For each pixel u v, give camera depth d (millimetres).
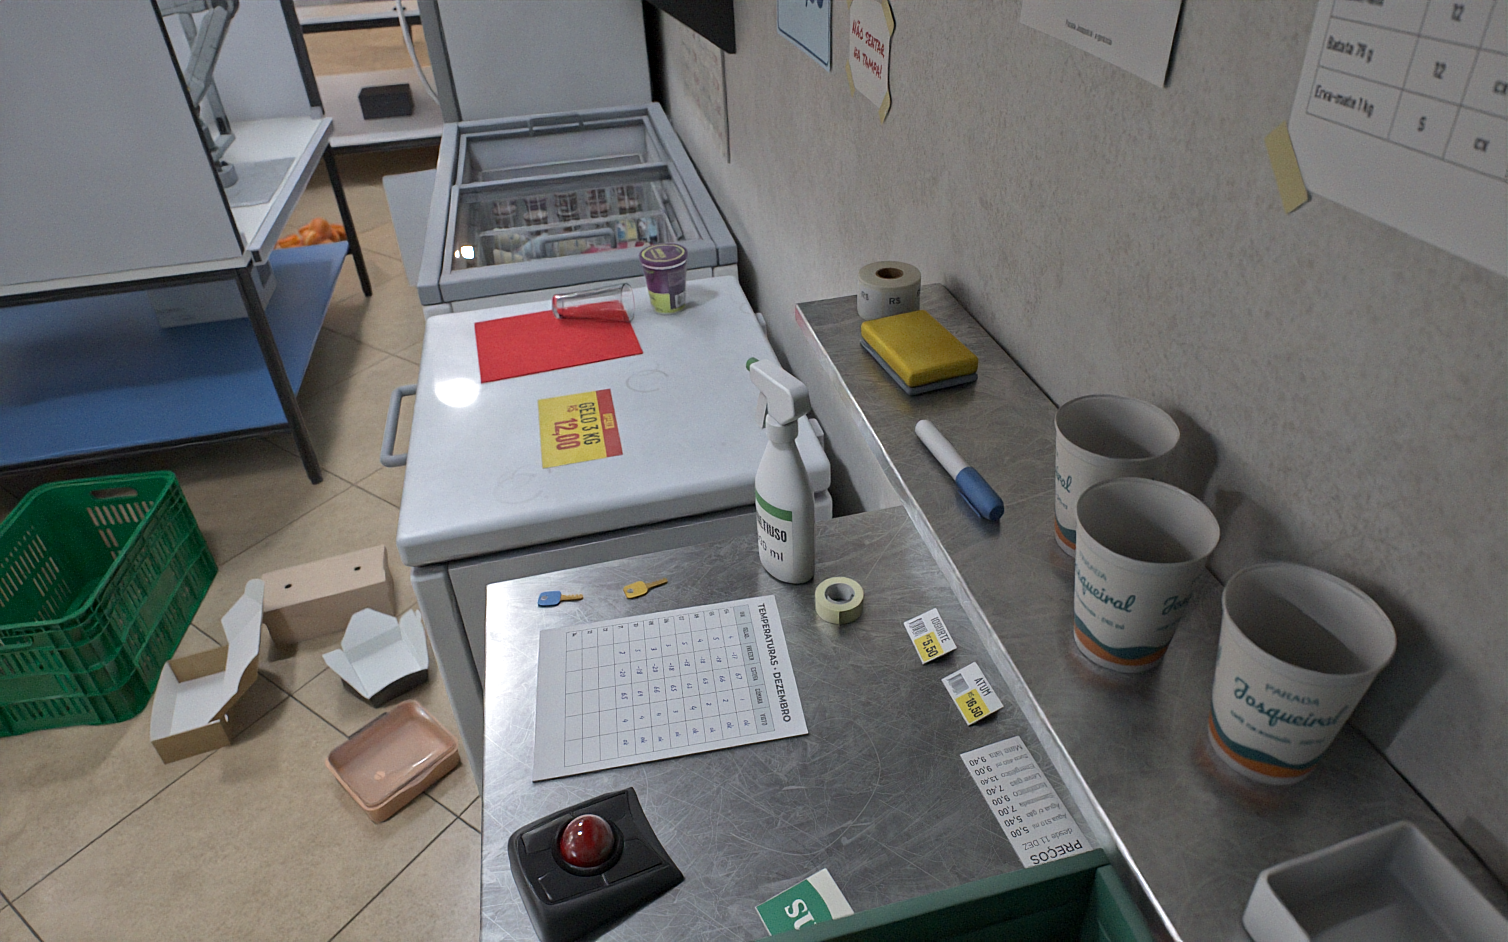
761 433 1439
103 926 1766
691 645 1025
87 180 2316
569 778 894
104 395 2922
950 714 941
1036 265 826
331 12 4814
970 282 970
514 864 783
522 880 767
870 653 1012
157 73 2235
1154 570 516
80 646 2034
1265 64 529
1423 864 443
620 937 767
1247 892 459
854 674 988
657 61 3229
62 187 2310
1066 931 570
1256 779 508
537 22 2834
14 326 3346
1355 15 464
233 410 2824
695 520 1374
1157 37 611
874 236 1249
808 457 1383
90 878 1847
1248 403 587
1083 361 774
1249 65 541
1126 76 656
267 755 2075
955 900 525
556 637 1041
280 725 2143
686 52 2511
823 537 1172
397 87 5468
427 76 6250
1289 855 474
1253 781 509
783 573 1097
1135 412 652
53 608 2405
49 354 3160
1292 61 510
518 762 911
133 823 1945
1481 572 447
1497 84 401
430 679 2242
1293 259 532
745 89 1898
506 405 1530
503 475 1371
